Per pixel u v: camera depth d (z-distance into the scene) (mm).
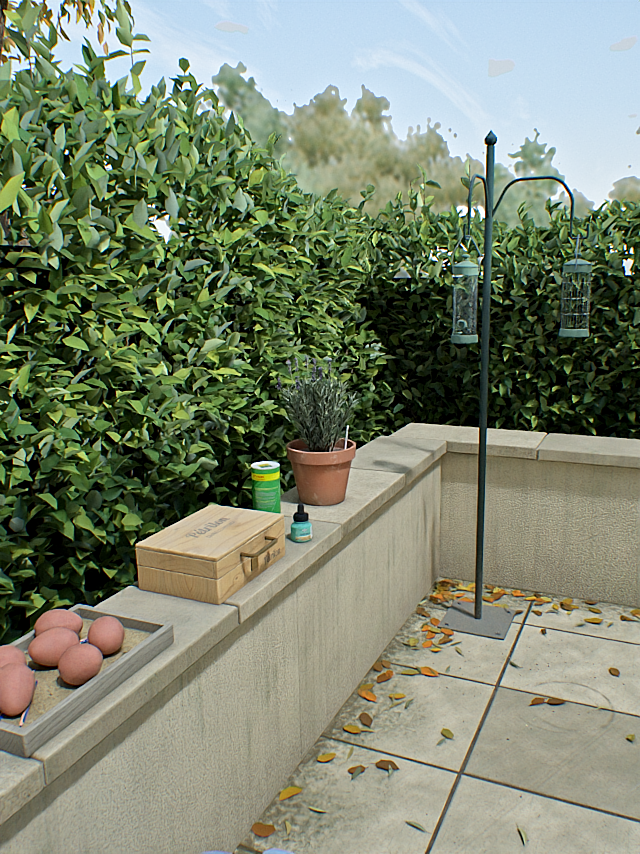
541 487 2648
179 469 1869
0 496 1473
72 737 1036
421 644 2372
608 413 3035
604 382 2894
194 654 1299
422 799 1685
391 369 3291
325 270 2813
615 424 2922
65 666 1110
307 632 1798
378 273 3157
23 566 1616
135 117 1878
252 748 1584
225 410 2232
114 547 1987
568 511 2624
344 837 1577
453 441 2721
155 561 1473
